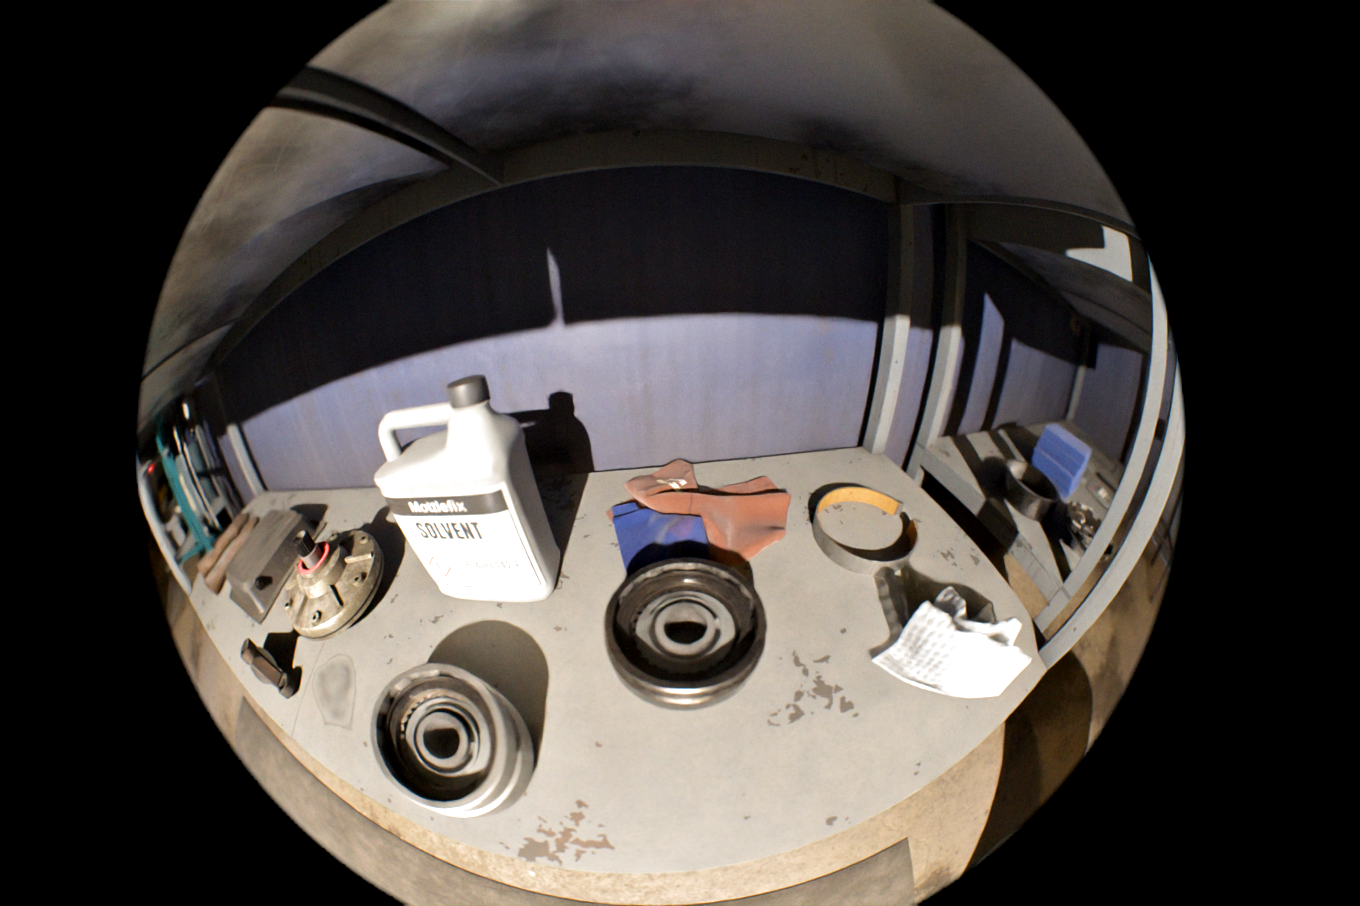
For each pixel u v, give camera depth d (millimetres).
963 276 439
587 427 642
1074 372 669
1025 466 444
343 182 132
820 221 470
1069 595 181
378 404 560
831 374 627
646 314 546
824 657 282
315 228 177
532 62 94
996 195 165
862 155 235
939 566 351
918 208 434
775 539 438
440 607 351
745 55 100
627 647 277
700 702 231
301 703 131
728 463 649
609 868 96
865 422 693
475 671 277
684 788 177
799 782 164
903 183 335
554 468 681
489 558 326
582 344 562
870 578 366
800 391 641
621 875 143
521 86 122
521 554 331
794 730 216
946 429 731
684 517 448
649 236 478
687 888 119
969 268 495
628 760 205
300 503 536
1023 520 367
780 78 124
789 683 264
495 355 552
